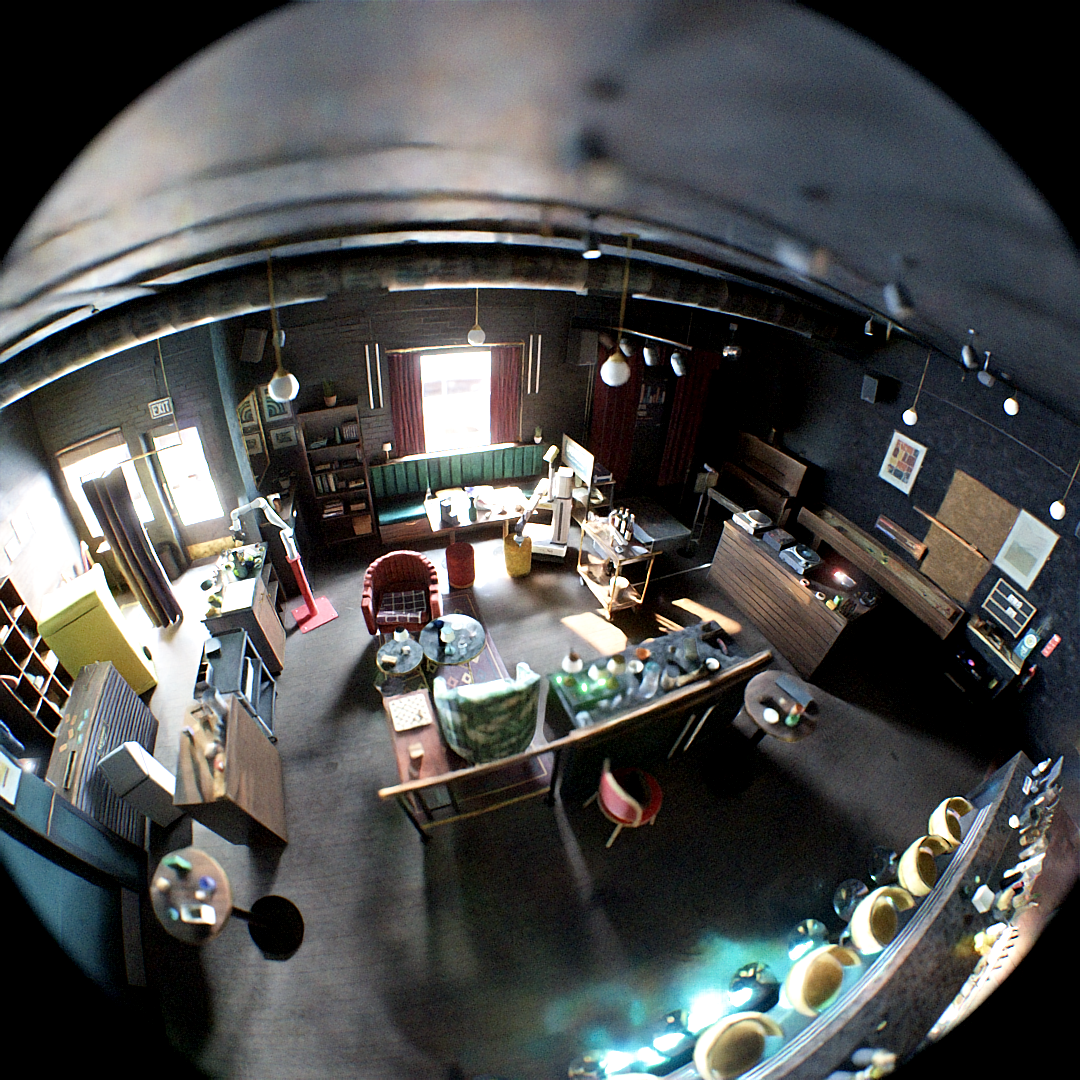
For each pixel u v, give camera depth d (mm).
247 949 1553
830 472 5328
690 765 3149
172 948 1303
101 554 3663
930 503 3905
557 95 427
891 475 4372
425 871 2348
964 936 878
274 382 1973
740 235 1394
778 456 5835
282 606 4181
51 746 2023
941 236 511
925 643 4196
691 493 7224
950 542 3713
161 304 1503
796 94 266
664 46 241
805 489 5697
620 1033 1450
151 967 1085
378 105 413
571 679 2741
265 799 2235
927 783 2695
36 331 1051
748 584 4517
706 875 2371
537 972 1822
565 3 172
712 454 7536
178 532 4485
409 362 4518
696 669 2883
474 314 4557
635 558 3898
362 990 1556
